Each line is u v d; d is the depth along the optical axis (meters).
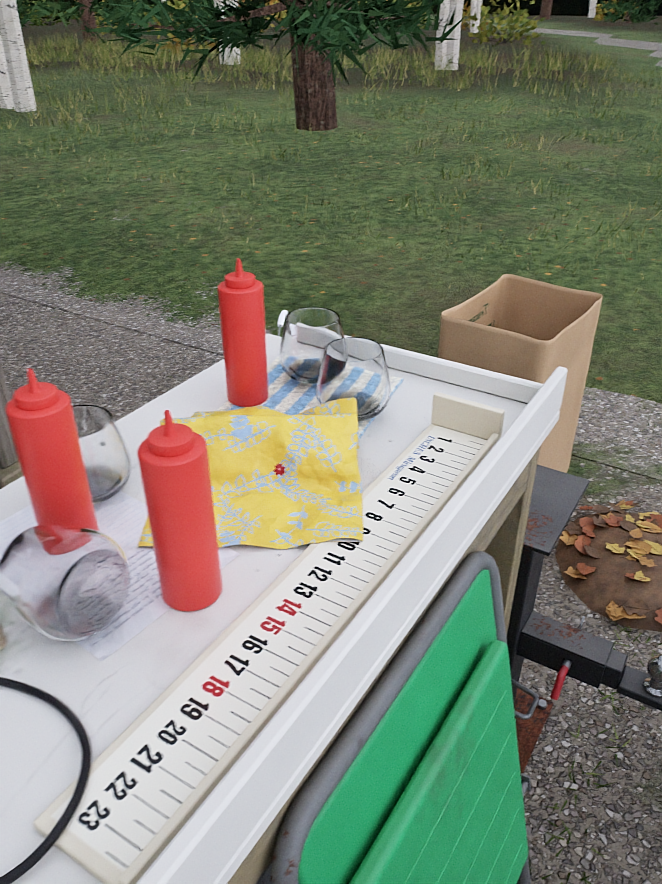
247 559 0.709
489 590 0.836
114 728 0.546
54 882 0.449
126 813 0.480
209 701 0.557
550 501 1.275
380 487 0.796
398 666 0.670
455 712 0.743
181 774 0.504
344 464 0.794
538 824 1.399
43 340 3.370
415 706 0.699
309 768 0.534
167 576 0.629
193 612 0.649
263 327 0.918
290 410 0.950
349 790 0.606
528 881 1.083
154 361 3.169
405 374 1.048
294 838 0.543
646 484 2.365
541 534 1.197
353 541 0.718
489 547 1.070
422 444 0.871
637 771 1.492
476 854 0.798
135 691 0.575
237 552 0.718
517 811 0.909
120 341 3.353
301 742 0.506
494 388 0.986
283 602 0.648
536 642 1.375
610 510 2.127
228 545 0.717
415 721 0.702
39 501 0.678
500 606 0.862
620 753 1.529
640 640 1.797
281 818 0.558
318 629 0.620
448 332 1.985
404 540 0.699
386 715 0.655
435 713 0.740
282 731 0.476
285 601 0.649
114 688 0.578
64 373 3.076
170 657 0.605
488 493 0.757
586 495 2.316
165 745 0.524
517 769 0.894
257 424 0.805
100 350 3.271
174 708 0.552
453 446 0.867
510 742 0.856
